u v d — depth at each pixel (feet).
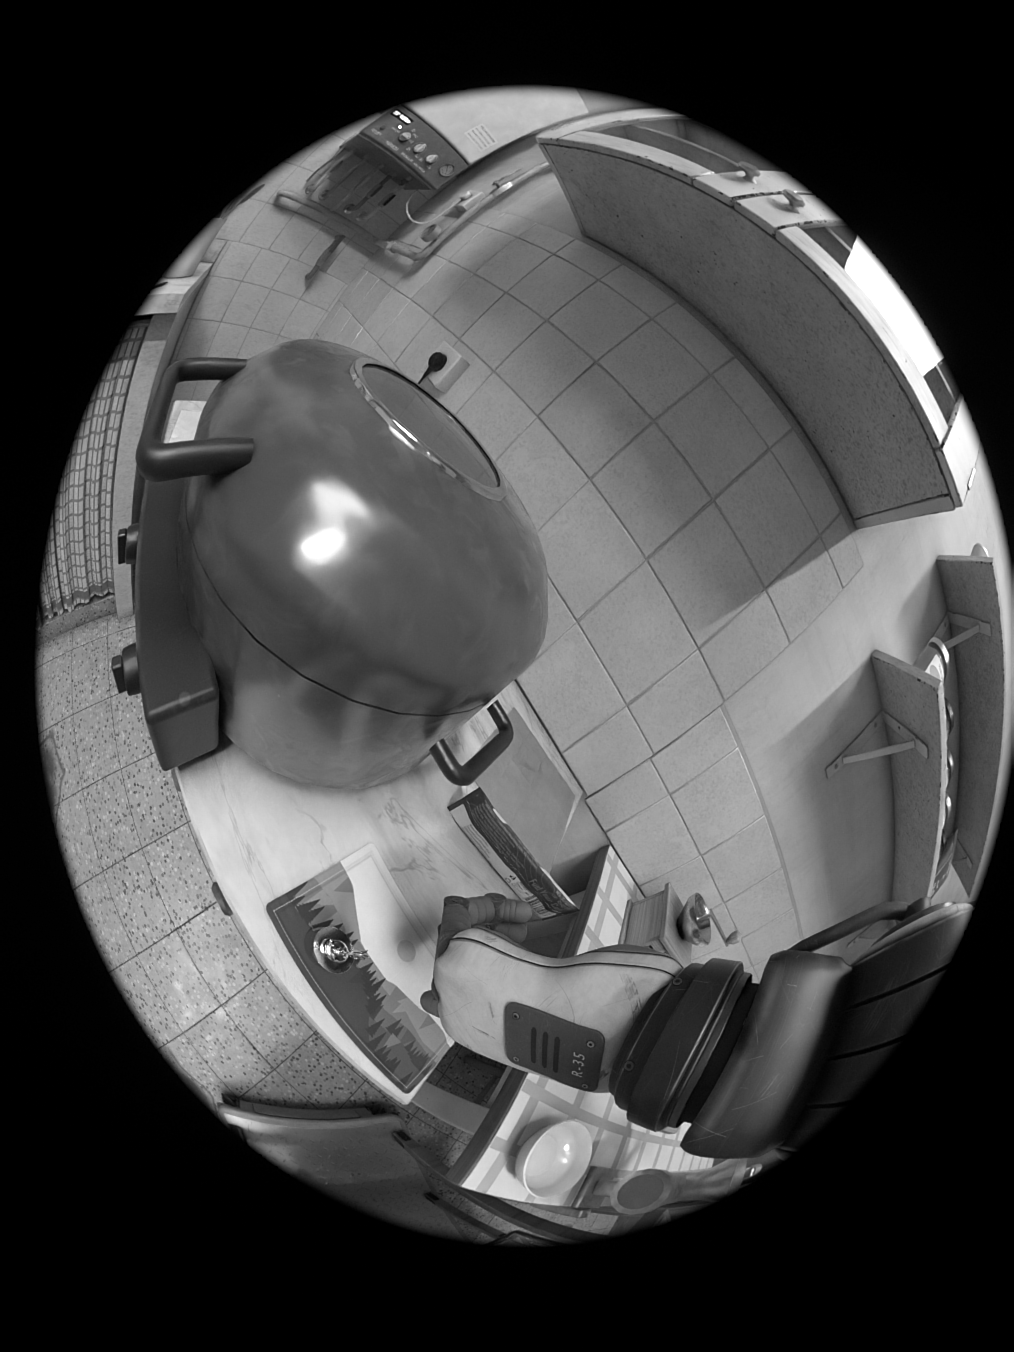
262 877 0.535
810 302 0.384
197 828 0.433
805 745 1.409
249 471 0.319
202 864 1.423
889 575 0.971
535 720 2.012
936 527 0.611
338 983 0.524
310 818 0.745
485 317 1.655
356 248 1.616
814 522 1.185
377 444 0.493
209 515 0.300
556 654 1.931
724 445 1.329
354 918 0.681
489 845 1.124
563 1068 0.222
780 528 1.291
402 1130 0.884
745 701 1.549
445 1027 0.325
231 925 1.375
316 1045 1.261
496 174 1.113
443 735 0.840
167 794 1.367
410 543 0.492
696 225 0.510
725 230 0.416
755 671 1.489
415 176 0.803
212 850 0.446
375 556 0.453
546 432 1.702
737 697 1.566
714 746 1.647
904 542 0.849
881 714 1.103
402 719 0.631
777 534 1.306
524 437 1.758
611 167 0.402
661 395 1.401
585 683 1.893
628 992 0.248
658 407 1.427
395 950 0.712
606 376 1.492
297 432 0.360
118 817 0.720
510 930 0.567
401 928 0.771
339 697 0.518
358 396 0.507
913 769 0.755
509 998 0.291
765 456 1.238
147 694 0.271
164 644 0.332
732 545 1.432
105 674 0.926
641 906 1.676
